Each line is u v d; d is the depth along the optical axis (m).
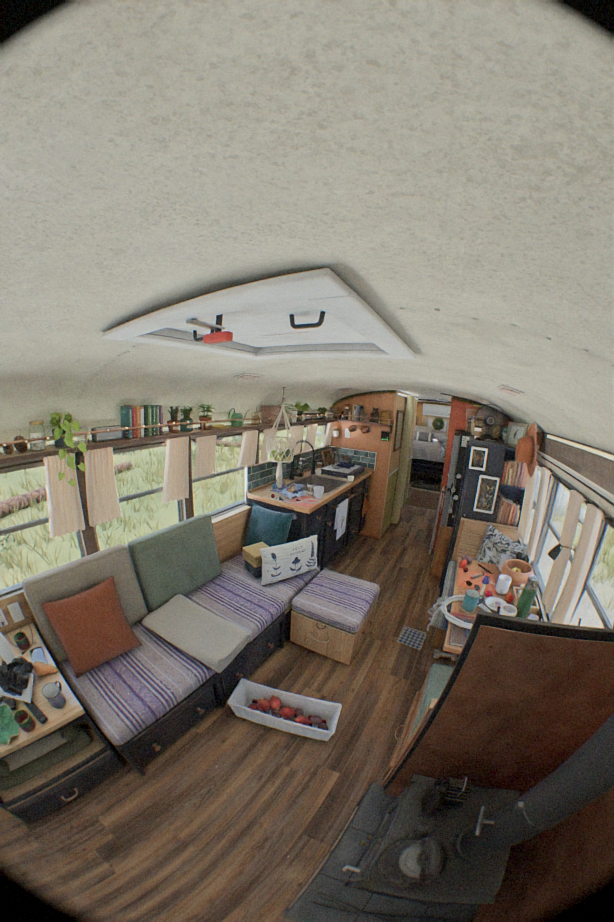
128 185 0.151
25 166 0.078
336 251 0.294
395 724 1.284
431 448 5.978
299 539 2.425
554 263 0.174
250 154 0.135
